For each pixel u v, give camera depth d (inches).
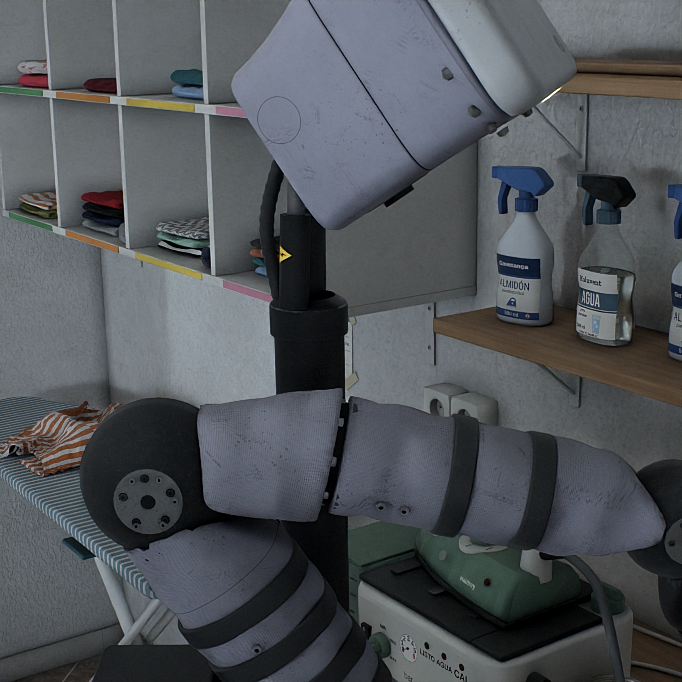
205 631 31.01
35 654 136.01
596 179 66.21
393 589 65.03
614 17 69.08
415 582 65.78
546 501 30.27
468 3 27.61
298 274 35.33
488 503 30.36
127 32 94.11
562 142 73.93
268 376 106.79
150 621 136.40
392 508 30.62
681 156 66.80
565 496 30.42
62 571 136.46
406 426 30.65
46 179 121.20
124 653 35.42
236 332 110.20
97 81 101.26
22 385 129.67
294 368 36.34
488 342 70.03
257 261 86.33
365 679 32.02
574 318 73.08
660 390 60.07
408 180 32.87
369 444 30.21
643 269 70.29
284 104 32.99
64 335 131.25
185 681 33.87
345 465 30.13
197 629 31.13
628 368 62.72
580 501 30.42
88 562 138.07
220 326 112.46
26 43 117.44
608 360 64.22
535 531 30.46
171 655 35.27
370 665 32.46
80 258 130.58
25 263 127.28
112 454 30.13
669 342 64.12
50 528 134.65
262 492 30.13
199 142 99.35
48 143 120.60
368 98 31.72
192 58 97.57
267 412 30.60
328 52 31.77
